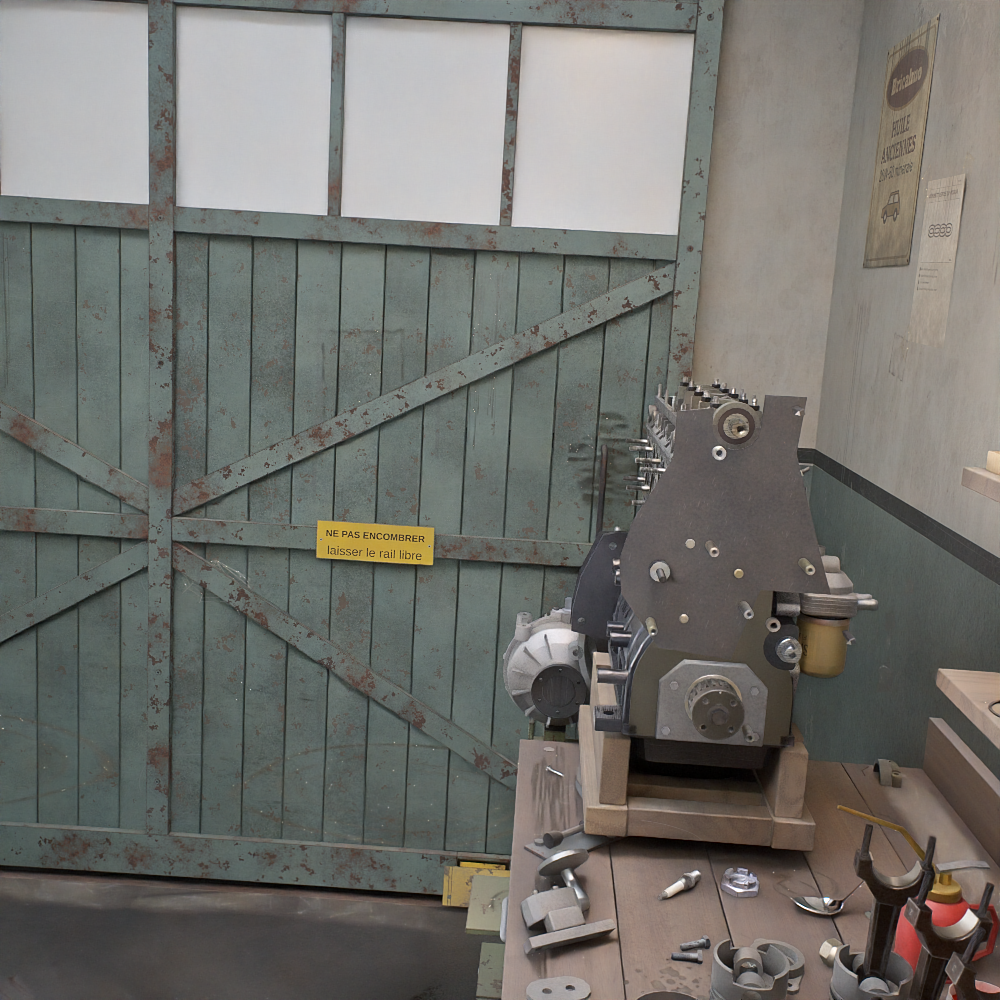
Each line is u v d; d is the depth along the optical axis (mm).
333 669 3025
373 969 2824
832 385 2839
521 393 2898
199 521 2966
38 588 3037
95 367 2931
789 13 2803
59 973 2747
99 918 2982
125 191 2864
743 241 2897
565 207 2827
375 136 2817
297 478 2959
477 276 2854
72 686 3079
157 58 2775
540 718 2152
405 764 3079
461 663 3025
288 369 2912
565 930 1349
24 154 2859
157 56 2774
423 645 3021
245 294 2885
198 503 2964
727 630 1518
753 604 1511
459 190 2830
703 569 1506
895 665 2216
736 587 1508
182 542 3000
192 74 2810
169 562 2986
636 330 2860
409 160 2823
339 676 3045
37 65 2822
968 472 1319
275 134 2826
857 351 2631
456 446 2928
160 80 2783
